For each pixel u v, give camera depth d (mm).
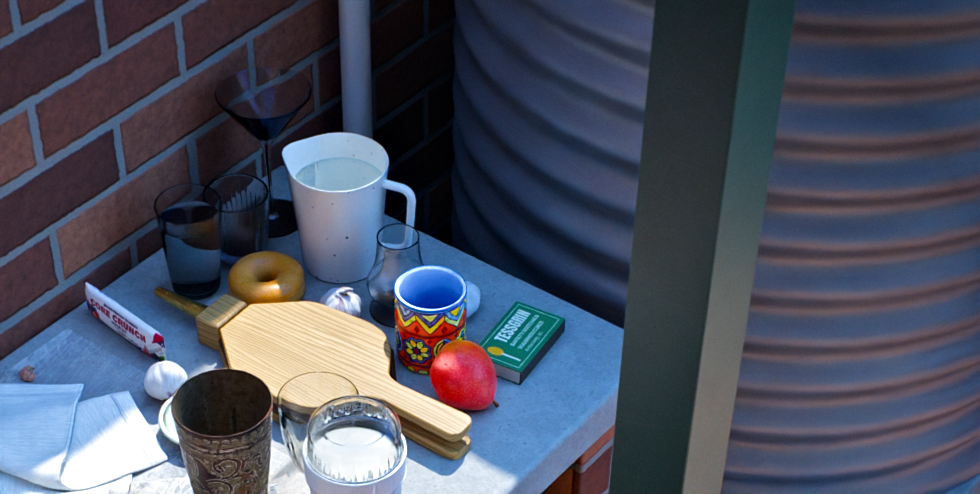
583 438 2104
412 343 2112
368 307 2232
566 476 2245
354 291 2255
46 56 2028
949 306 2235
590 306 2333
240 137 2363
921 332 2236
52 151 2102
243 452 1897
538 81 2197
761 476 2388
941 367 2292
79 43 2060
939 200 2115
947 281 2188
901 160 2065
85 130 2130
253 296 2198
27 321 2196
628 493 1690
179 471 2038
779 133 2033
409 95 2626
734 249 1486
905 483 2438
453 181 2589
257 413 1964
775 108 1425
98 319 2228
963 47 1970
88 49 2075
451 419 2030
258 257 2241
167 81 2204
